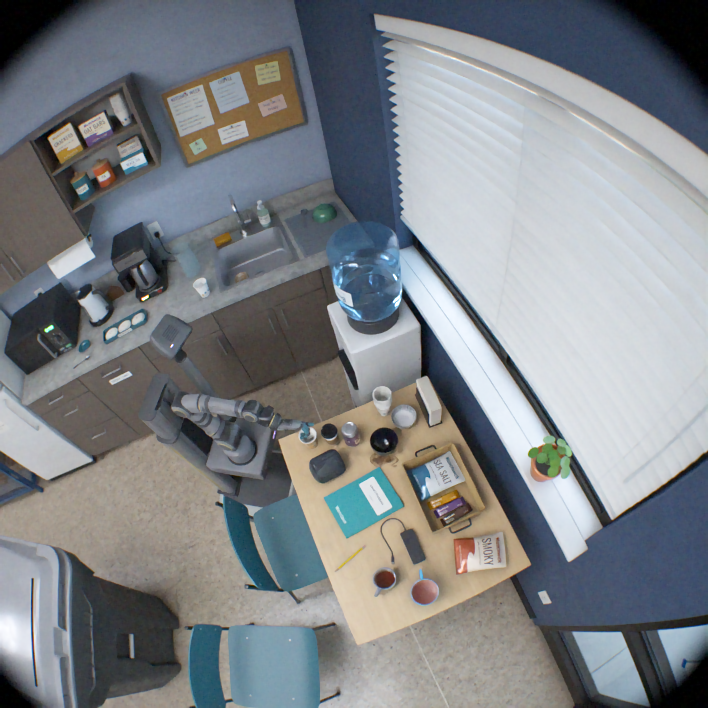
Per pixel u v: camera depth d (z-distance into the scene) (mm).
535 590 1606
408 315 1779
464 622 1833
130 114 1440
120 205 1962
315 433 1674
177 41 1377
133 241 1920
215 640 1423
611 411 818
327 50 1407
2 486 2505
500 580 1313
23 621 983
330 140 2045
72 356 2036
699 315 477
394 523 1506
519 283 1052
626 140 474
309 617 1969
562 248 812
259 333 2340
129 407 2373
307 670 1446
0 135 1247
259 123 1918
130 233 1976
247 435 1808
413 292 1671
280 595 2057
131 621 1535
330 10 1145
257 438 1885
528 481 1188
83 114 1438
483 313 1320
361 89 1323
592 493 1098
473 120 869
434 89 932
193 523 2353
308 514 1573
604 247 682
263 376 2646
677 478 673
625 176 540
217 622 1990
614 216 610
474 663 1688
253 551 1627
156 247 2281
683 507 579
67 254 1806
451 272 1439
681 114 317
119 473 2608
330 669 1784
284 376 2854
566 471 1070
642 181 482
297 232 2252
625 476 811
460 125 939
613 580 905
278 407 2727
